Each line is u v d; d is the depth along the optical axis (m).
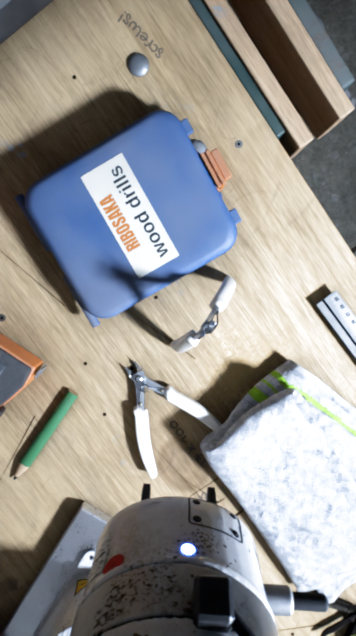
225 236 0.429
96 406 0.494
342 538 0.476
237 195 0.465
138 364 0.481
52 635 0.432
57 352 0.486
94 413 0.495
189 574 0.153
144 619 0.140
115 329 0.483
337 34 1.249
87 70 0.451
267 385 0.471
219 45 0.452
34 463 0.502
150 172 0.422
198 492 0.505
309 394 0.471
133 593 0.149
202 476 0.503
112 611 0.146
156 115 0.417
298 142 0.459
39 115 0.456
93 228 0.429
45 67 0.451
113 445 0.499
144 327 0.482
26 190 0.465
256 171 0.462
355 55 1.256
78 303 0.457
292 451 0.464
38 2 0.423
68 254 0.432
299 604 0.187
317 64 0.450
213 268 0.474
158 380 0.490
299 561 0.488
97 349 0.486
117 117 0.456
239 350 0.485
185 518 0.197
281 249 0.471
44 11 0.444
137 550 0.182
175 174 0.422
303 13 0.448
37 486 0.505
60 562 0.498
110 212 0.427
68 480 0.504
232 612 0.135
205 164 0.426
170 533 0.188
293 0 0.447
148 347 0.485
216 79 0.451
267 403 0.449
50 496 0.507
